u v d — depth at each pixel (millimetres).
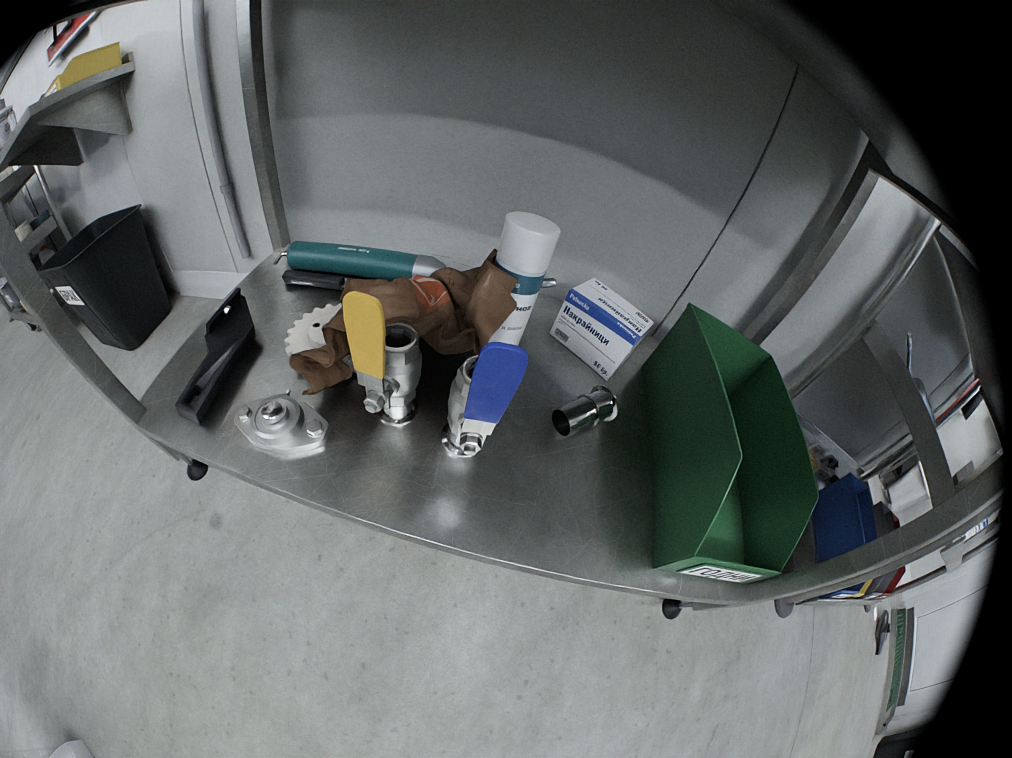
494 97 277
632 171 308
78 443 516
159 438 351
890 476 704
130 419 334
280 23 162
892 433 287
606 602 476
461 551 321
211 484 520
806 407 463
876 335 175
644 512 349
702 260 371
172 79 207
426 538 320
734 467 228
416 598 468
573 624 457
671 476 334
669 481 336
